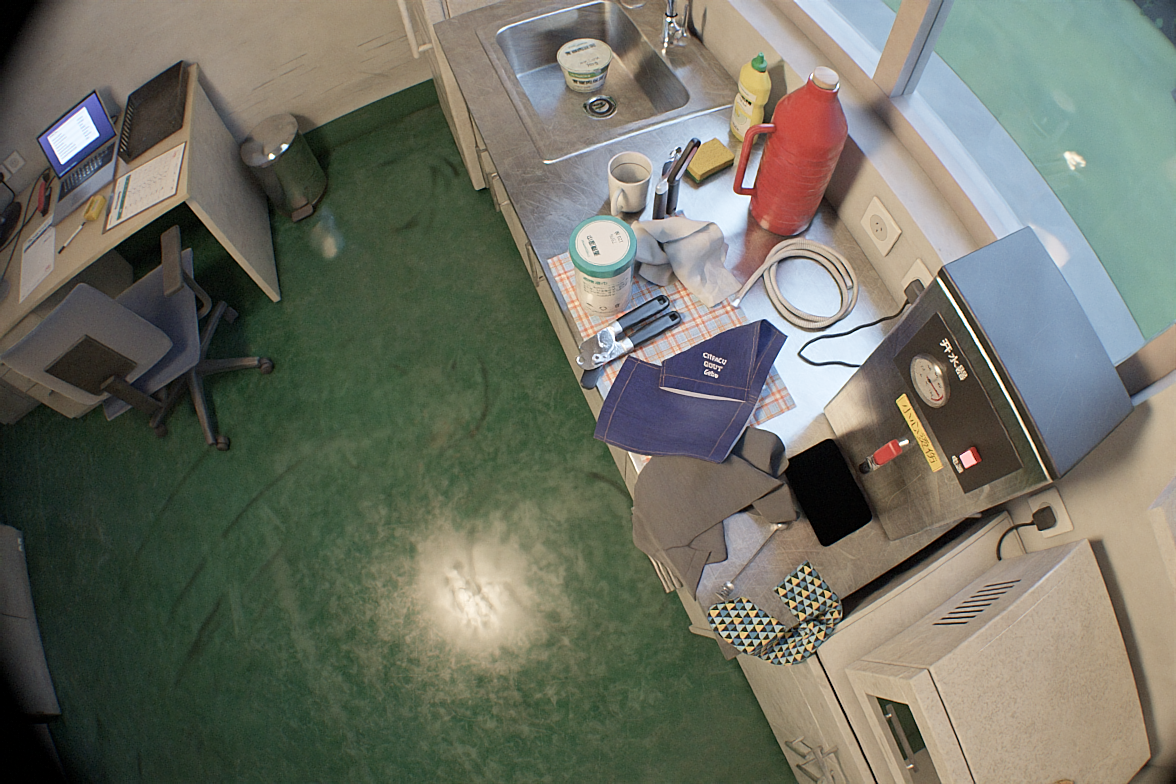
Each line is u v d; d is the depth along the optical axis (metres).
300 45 1.840
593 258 0.967
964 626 0.717
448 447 1.909
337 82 2.084
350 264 2.152
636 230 1.141
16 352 0.956
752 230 1.185
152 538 1.756
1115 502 0.696
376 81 2.181
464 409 1.955
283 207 2.176
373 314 2.077
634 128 1.276
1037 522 0.860
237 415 1.937
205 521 1.793
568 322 1.112
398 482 1.866
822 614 0.949
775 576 0.952
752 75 1.101
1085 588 0.668
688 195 1.214
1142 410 0.608
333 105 2.174
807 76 1.100
